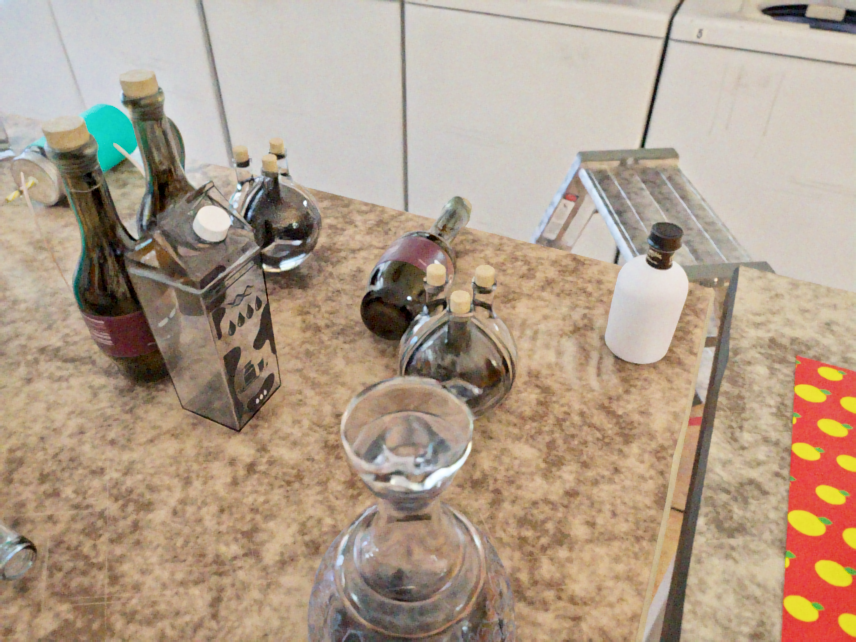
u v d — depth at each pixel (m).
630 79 1.655
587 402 0.645
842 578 0.503
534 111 1.810
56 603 0.491
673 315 0.643
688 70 1.587
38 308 0.747
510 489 0.568
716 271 1.022
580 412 0.635
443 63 1.837
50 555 0.520
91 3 2.218
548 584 0.504
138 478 0.575
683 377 0.671
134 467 0.583
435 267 0.549
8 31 2.487
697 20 1.519
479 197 2.050
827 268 1.730
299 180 2.322
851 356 0.690
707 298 0.768
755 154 1.637
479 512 0.551
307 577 0.507
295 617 0.484
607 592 0.499
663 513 0.553
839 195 1.612
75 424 0.620
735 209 1.739
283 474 0.579
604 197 1.227
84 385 0.658
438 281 0.548
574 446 0.604
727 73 1.555
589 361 0.688
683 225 1.154
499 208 2.044
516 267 0.811
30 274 0.795
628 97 1.683
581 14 1.611
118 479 0.574
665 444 0.606
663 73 1.617
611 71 1.663
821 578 0.503
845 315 0.740
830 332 0.718
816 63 1.471
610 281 0.791
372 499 0.560
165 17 2.124
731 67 1.544
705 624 0.478
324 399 0.646
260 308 0.581
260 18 1.996
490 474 0.580
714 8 1.582
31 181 0.877
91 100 2.500
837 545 0.524
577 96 1.736
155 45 2.210
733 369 0.674
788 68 1.497
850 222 1.638
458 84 1.856
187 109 2.322
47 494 0.562
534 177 1.930
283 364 0.682
